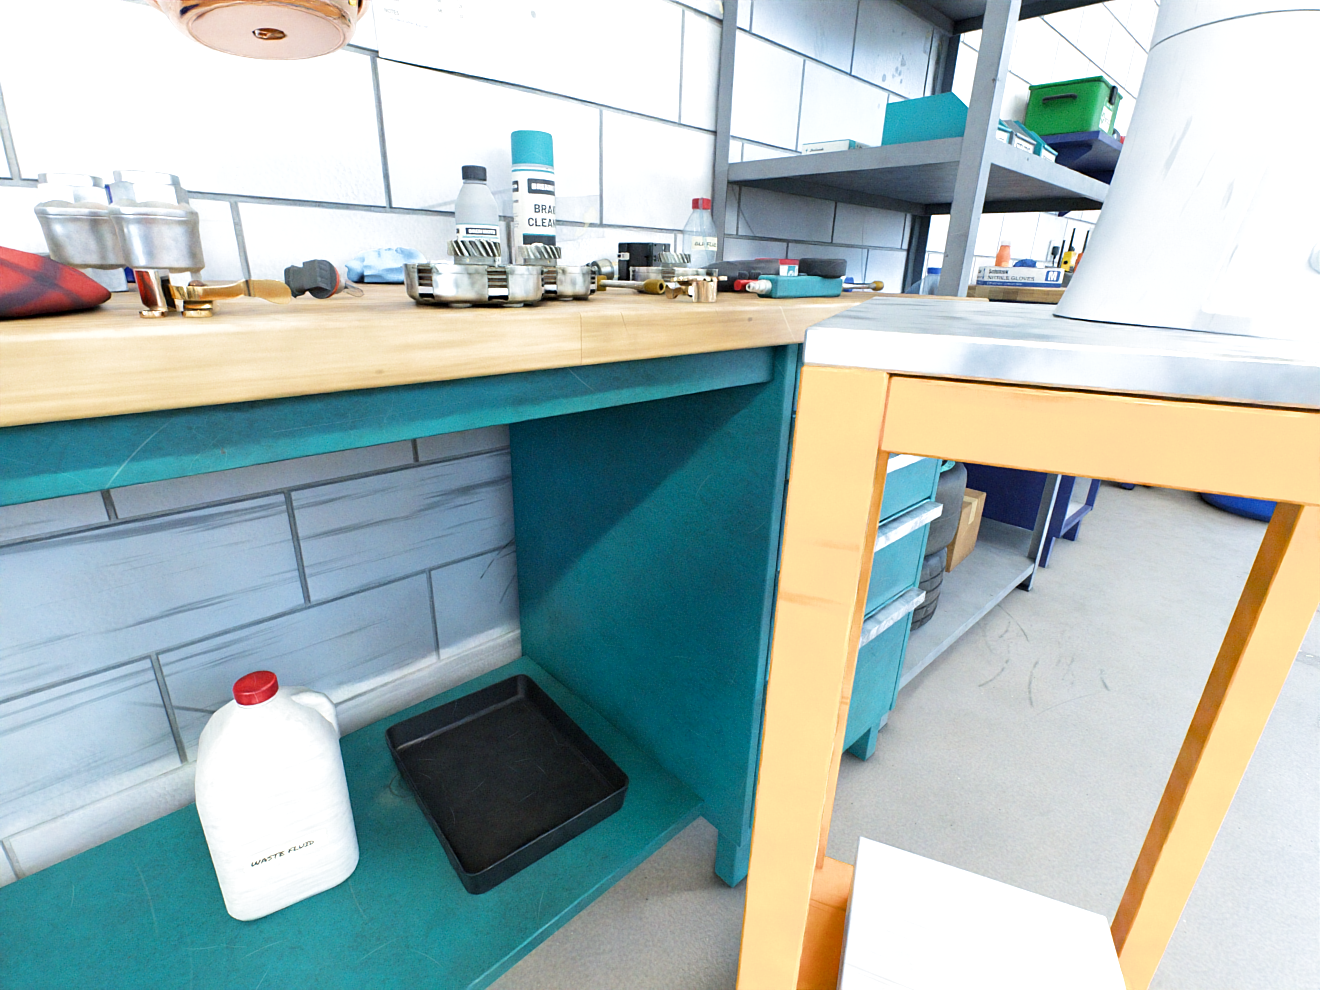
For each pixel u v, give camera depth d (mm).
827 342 260
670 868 1029
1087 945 612
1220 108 299
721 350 579
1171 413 226
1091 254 364
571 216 1145
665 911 960
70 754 839
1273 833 1129
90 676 833
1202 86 304
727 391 755
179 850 855
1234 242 294
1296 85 281
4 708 779
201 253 494
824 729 319
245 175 803
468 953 740
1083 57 2571
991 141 976
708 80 1276
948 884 668
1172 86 317
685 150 1284
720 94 1289
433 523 1120
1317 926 960
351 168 883
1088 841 1103
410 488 1072
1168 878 631
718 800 942
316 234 875
